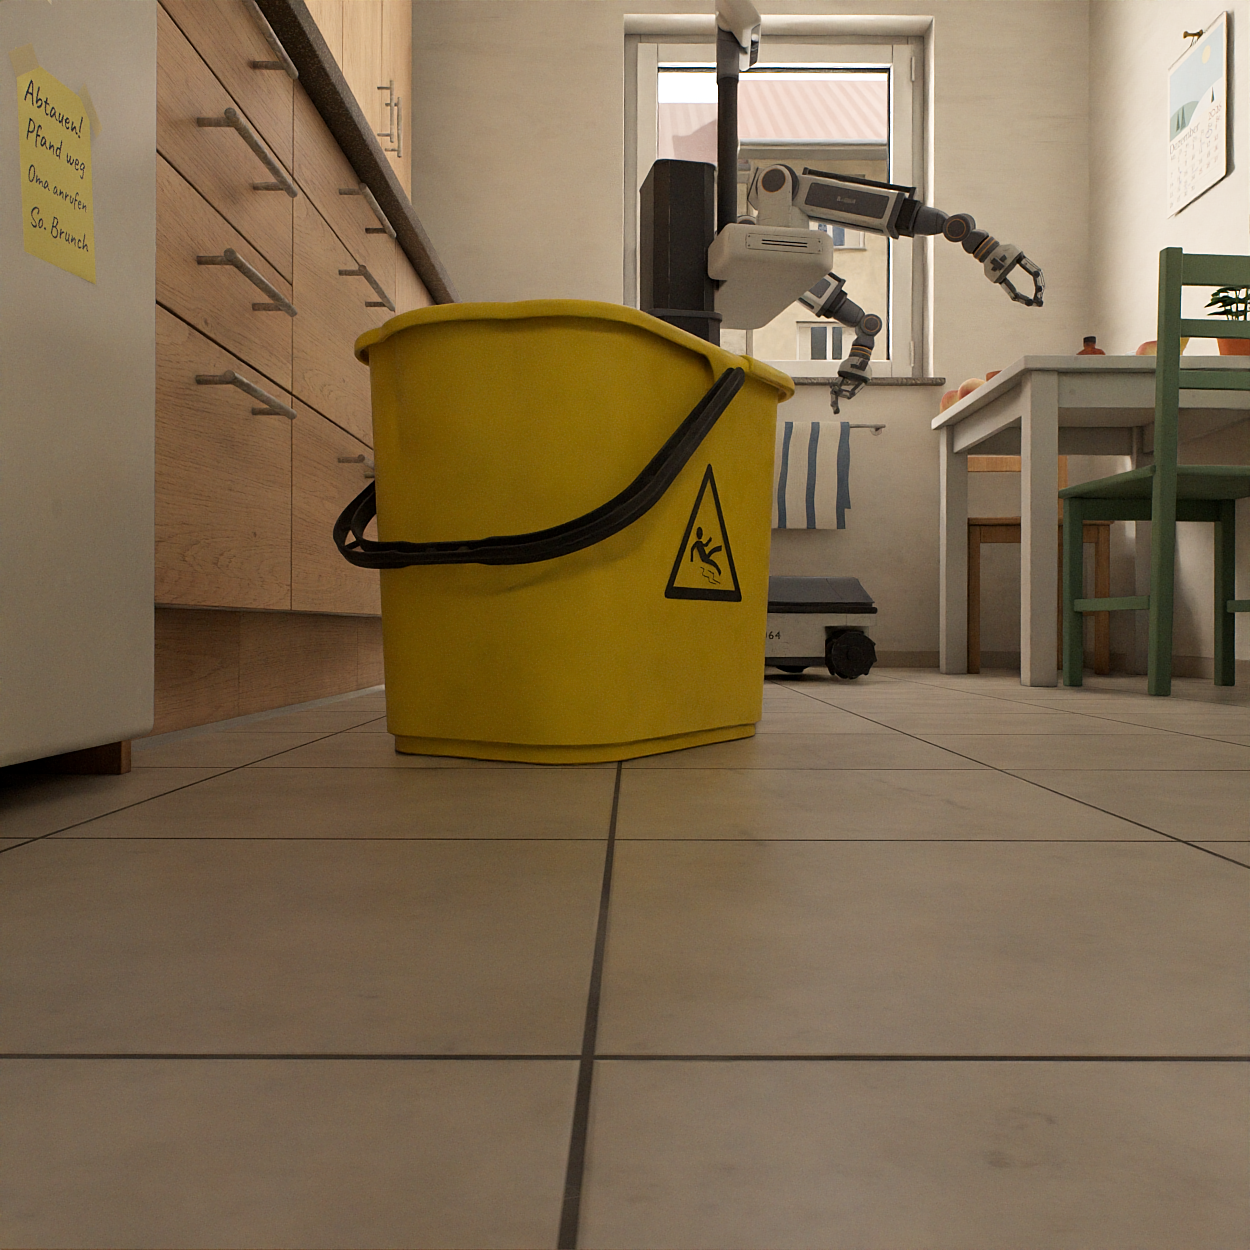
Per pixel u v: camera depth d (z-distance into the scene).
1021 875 0.564
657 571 1.066
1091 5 3.610
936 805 0.788
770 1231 0.230
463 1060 0.321
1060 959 0.421
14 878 0.550
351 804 0.784
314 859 0.598
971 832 0.684
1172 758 1.081
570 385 0.985
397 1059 0.321
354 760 1.043
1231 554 2.482
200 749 1.133
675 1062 0.320
